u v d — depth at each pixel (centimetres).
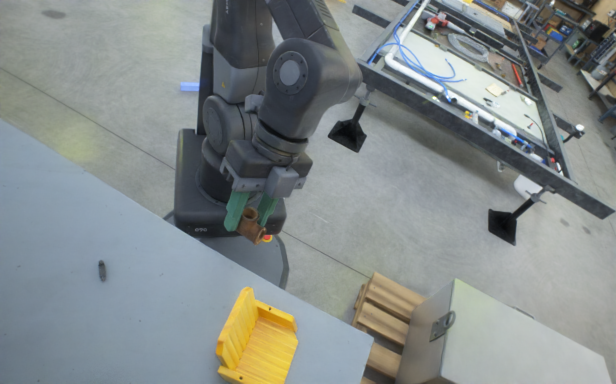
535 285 196.3
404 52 244.0
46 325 35.9
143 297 41.9
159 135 179.4
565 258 224.2
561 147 211.2
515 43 425.8
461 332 104.1
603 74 601.2
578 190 181.1
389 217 194.1
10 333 34.4
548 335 114.1
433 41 282.7
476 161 267.0
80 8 236.1
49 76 181.2
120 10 251.3
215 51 55.1
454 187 233.5
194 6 292.4
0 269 38.0
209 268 47.6
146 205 149.9
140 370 36.3
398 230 189.8
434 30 310.9
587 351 114.8
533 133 229.9
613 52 607.7
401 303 141.8
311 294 148.4
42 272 39.3
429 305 127.2
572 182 182.8
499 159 197.8
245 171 38.3
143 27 244.7
